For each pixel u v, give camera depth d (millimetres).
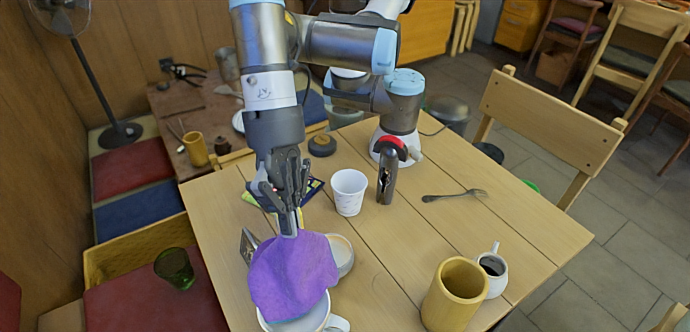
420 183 766
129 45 1914
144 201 1553
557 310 1261
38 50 1596
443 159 832
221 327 764
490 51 3131
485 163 825
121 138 1948
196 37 2107
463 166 814
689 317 475
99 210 1513
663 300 1283
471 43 3071
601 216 1626
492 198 737
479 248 638
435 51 2778
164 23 1953
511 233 666
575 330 1200
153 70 2076
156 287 830
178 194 1611
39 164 1164
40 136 1265
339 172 674
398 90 684
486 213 704
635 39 2285
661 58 1764
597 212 1646
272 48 367
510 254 628
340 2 584
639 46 2280
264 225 666
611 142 804
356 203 660
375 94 713
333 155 832
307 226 667
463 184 767
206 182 751
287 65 386
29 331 729
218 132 1504
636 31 2261
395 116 726
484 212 706
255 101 380
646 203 1699
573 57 2391
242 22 357
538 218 696
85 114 1990
